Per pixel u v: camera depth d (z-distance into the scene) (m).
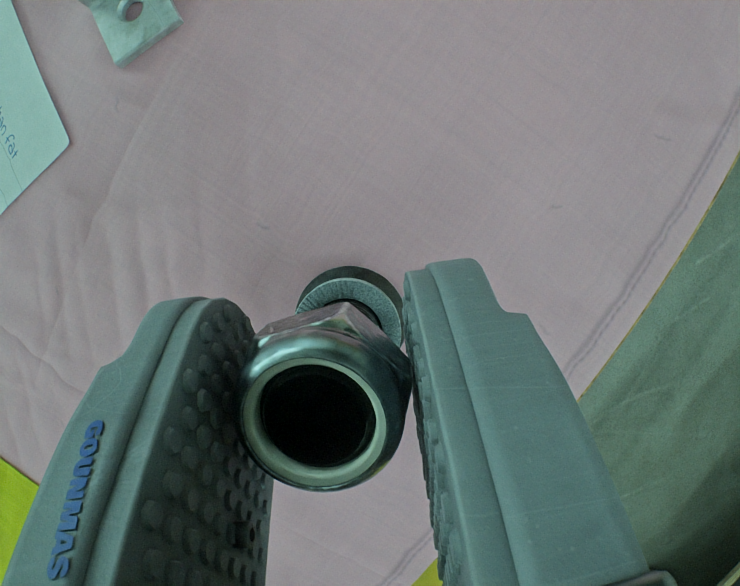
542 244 0.098
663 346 1.009
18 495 0.124
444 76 0.091
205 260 0.103
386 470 0.113
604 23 0.085
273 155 0.097
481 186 0.096
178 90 0.094
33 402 0.116
